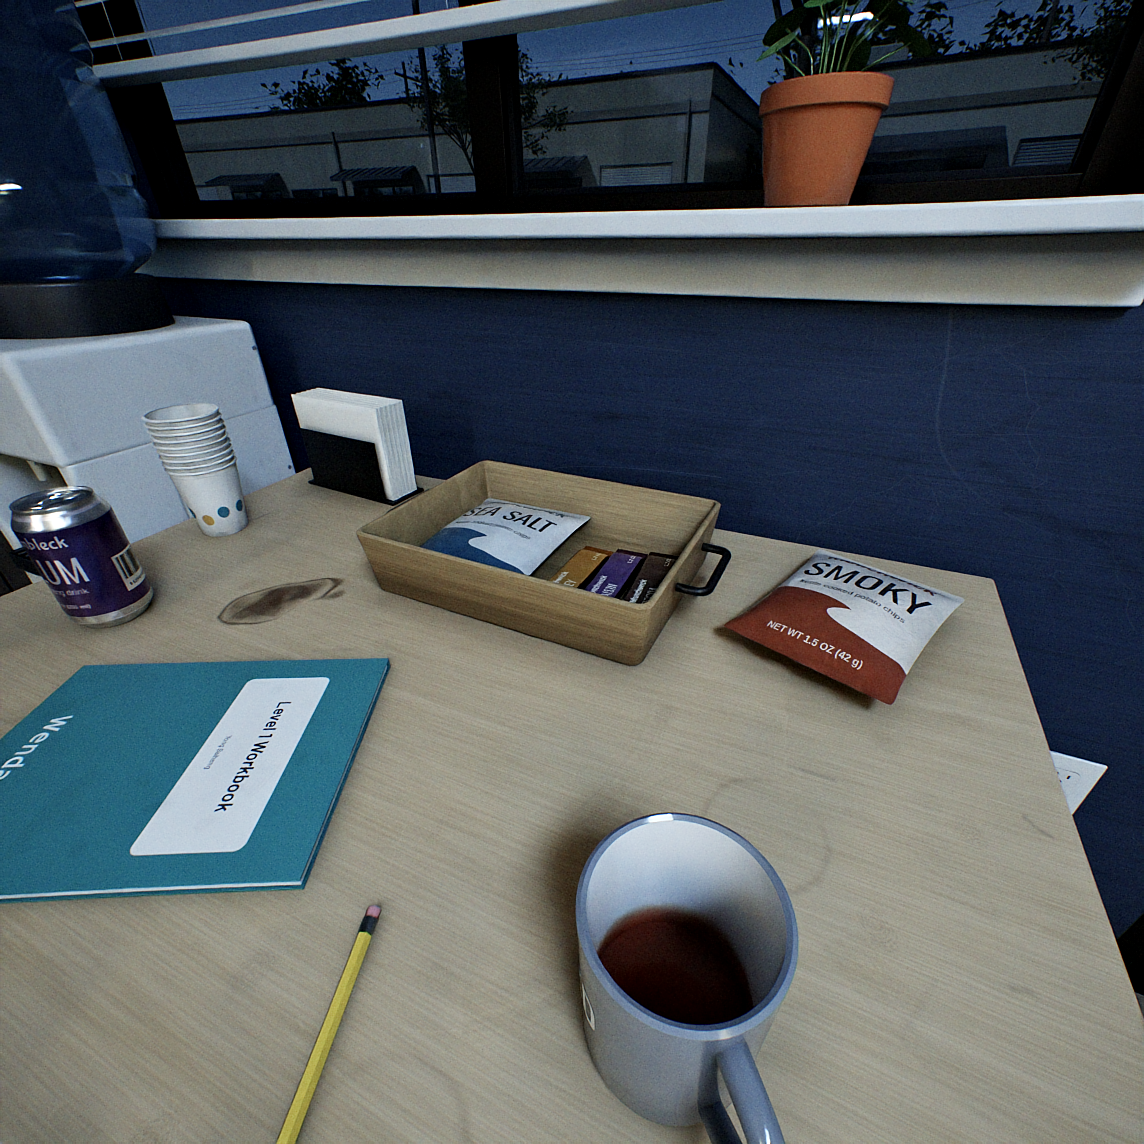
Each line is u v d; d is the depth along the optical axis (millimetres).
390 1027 259
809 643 451
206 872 313
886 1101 237
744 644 495
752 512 754
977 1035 256
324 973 278
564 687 451
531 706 433
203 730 402
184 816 343
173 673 455
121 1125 234
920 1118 232
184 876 311
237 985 274
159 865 317
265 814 344
